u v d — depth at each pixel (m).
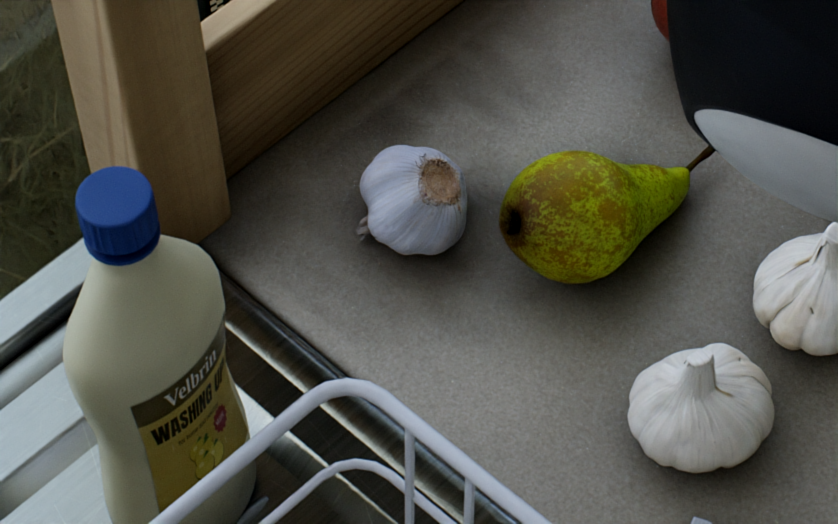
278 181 0.987
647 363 0.926
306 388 0.907
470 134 1.011
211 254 0.958
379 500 0.871
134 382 0.751
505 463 0.889
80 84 0.873
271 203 0.978
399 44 1.041
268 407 0.900
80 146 2.717
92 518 0.865
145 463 0.793
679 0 0.518
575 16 1.066
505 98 1.027
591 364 0.925
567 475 0.886
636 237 0.935
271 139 0.995
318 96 1.008
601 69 1.042
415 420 0.758
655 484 0.884
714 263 0.964
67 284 0.927
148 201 0.719
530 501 0.876
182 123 0.888
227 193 0.941
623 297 0.950
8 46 2.837
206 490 0.735
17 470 0.872
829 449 0.898
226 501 0.844
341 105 1.021
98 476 0.879
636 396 0.880
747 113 0.501
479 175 0.994
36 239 2.546
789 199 0.528
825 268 0.910
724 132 0.516
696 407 0.863
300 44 0.974
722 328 0.940
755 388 0.878
